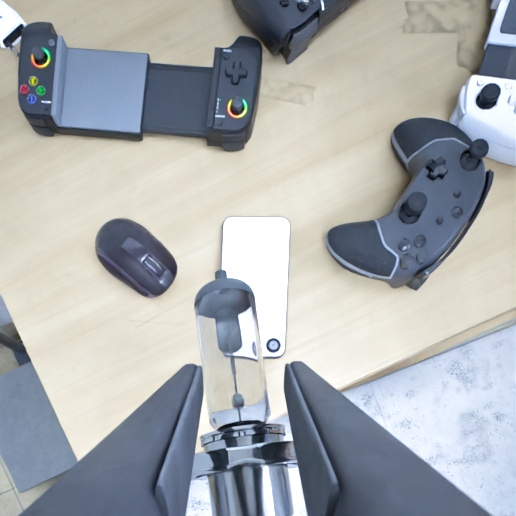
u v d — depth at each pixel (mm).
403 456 51
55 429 1225
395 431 464
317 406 70
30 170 422
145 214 417
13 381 1227
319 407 69
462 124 377
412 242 359
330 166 407
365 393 465
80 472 50
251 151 410
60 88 396
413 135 365
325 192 408
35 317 426
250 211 412
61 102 401
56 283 424
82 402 426
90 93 402
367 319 409
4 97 421
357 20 401
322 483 53
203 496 477
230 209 413
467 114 369
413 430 463
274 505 97
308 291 411
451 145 355
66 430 428
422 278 373
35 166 421
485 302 403
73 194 420
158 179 415
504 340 455
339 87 404
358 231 365
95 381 425
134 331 421
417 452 464
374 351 410
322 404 70
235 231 405
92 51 400
